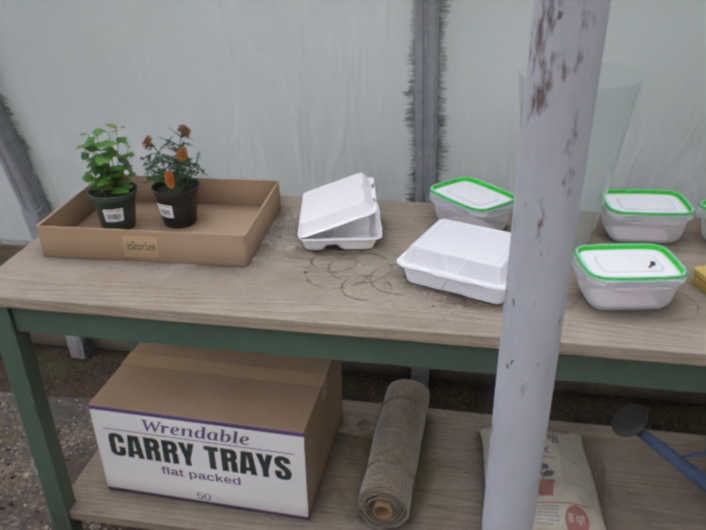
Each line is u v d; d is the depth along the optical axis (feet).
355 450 5.889
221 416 5.001
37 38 5.846
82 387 7.745
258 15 5.360
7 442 7.004
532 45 1.893
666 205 4.796
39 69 6.095
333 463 5.759
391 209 5.420
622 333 3.866
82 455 6.825
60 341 8.420
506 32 5.154
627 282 3.880
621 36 5.039
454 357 4.085
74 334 4.504
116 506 5.389
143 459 5.297
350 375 7.848
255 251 4.783
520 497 2.584
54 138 6.659
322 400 5.345
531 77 1.921
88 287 4.412
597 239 4.903
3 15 5.714
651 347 3.744
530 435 2.442
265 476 5.111
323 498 5.428
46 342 8.469
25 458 6.801
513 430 2.444
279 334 4.224
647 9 4.851
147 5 5.439
